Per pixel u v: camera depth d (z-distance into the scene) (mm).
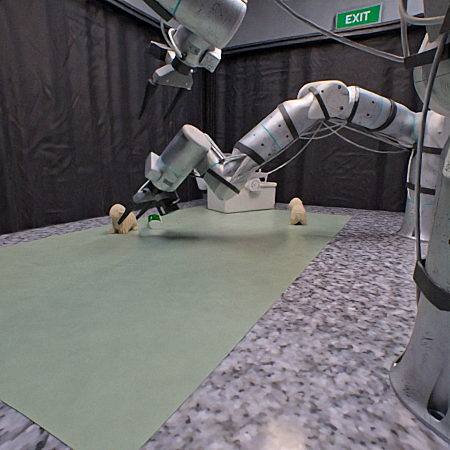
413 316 500
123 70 1380
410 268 733
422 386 301
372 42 1504
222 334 443
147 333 443
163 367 370
